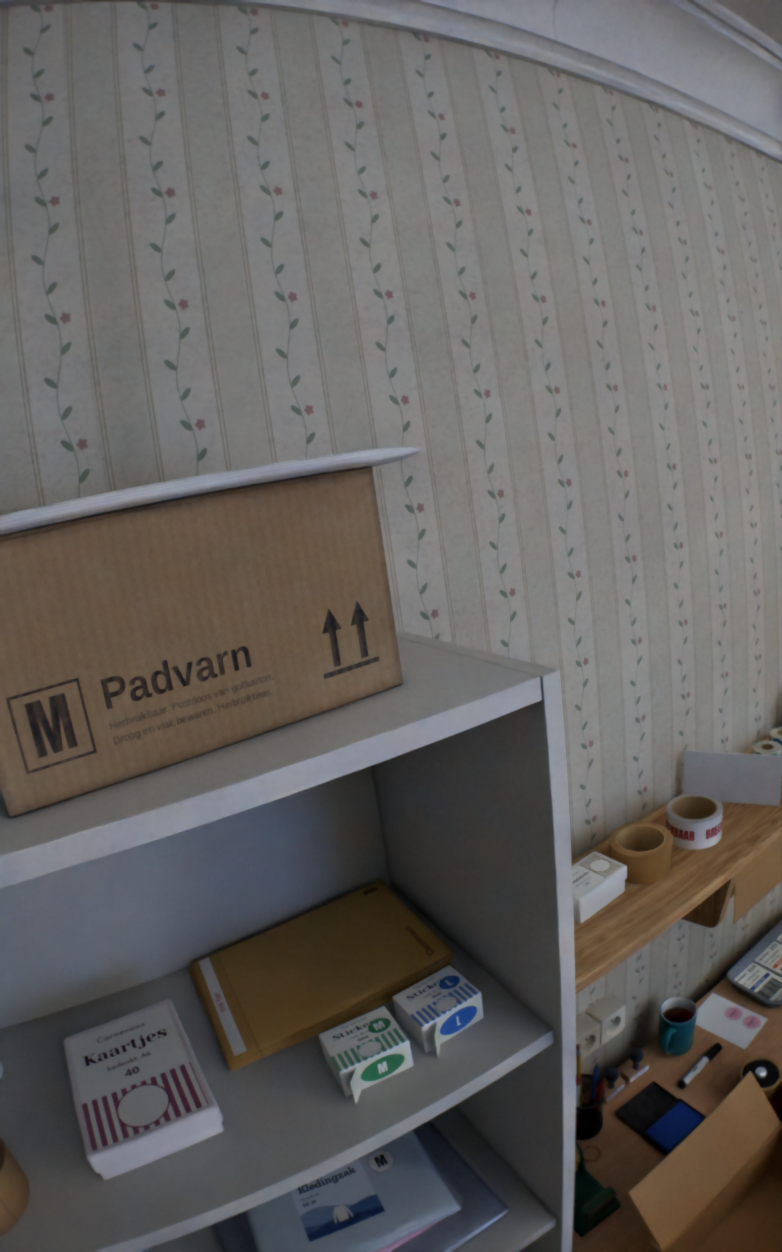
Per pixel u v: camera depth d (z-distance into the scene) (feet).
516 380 2.909
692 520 3.608
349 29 2.318
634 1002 3.931
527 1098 2.048
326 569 1.521
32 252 1.913
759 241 3.811
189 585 1.348
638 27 2.842
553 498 3.077
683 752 3.698
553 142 2.889
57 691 1.216
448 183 2.635
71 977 2.142
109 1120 1.506
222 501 1.373
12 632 1.159
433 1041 1.817
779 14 2.717
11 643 1.159
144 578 1.295
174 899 2.314
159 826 1.162
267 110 2.220
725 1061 3.561
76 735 1.242
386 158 2.484
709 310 3.560
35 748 1.197
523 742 1.673
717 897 3.273
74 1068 1.705
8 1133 1.538
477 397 2.817
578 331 3.062
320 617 1.524
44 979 2.093
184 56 2.029
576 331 3.056
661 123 3.267
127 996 2.201
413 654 1.940
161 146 2.058
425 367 2.681
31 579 1.171
